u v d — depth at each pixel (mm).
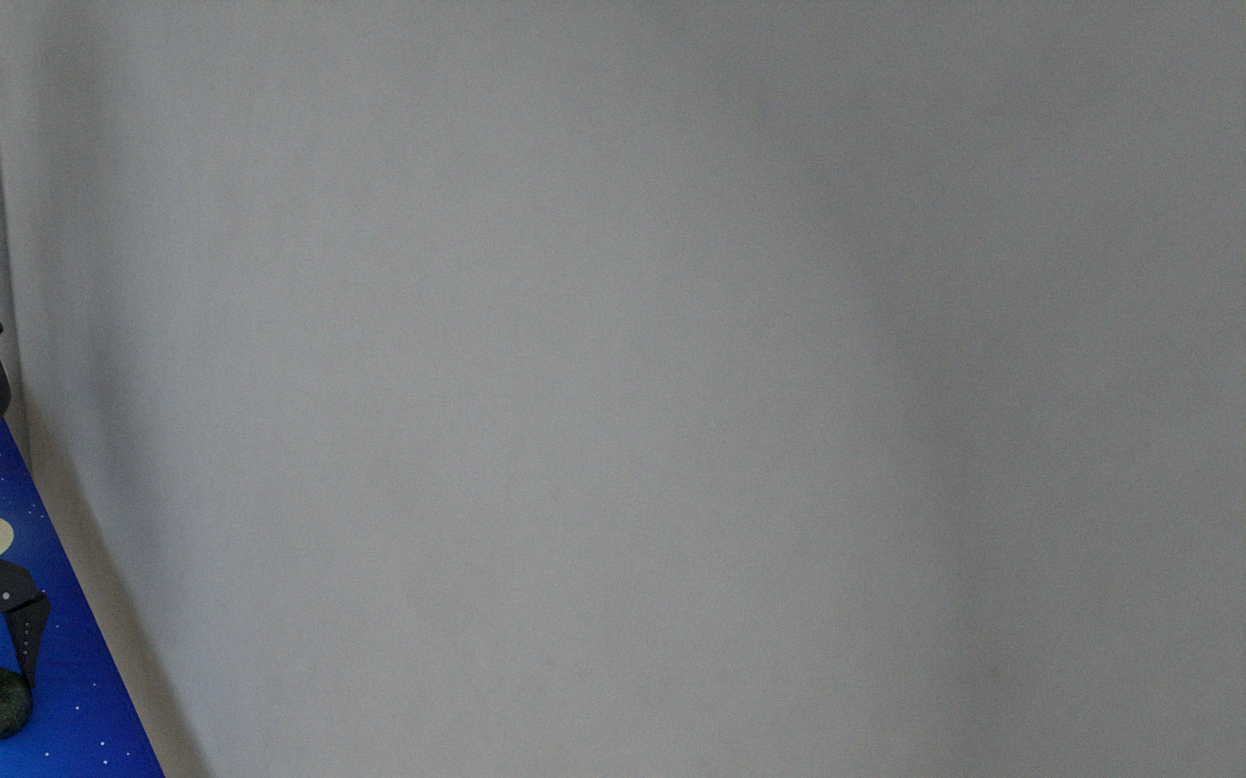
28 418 1099
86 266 495
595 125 71
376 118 138
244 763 462
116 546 691
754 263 53
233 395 318
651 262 81
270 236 228
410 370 182
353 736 293
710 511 93
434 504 194
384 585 238
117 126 323
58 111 416
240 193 234
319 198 186
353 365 211
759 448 73
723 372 76
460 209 129
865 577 52
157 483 491
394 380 192
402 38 105
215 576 424
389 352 189
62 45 344
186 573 483
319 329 223
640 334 94
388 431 206
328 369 228
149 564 580
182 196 286
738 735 96
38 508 752
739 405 75
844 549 57
